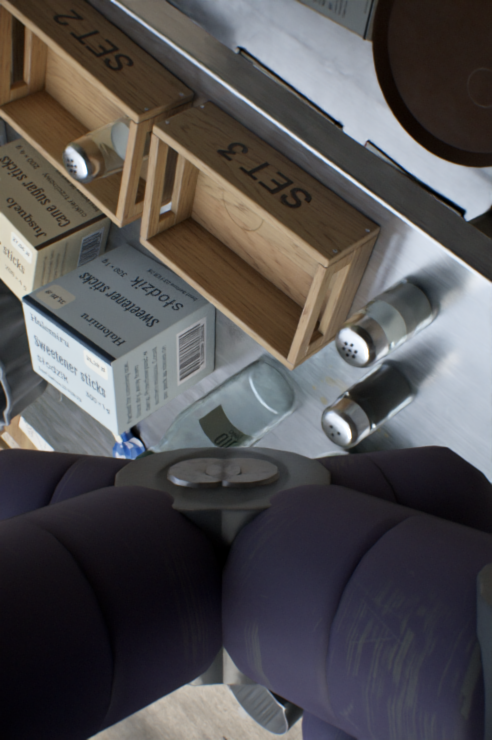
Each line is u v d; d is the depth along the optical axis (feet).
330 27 4.680
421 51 4.352
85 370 2.752
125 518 0.279
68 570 0.255
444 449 0.351
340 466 0.329
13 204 2.924
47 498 0.321
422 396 2.407
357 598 0.252
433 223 2.153
